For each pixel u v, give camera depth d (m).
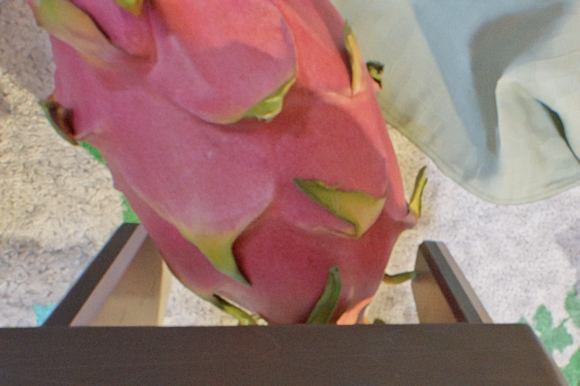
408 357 0.073
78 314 0.079
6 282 0.133
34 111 0.131
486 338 0.082
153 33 0.069
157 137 0.077
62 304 0.080
